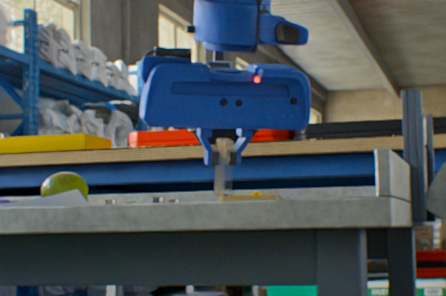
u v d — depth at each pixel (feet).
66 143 5.669
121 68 23.764
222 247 2.678
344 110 69.520
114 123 22.631
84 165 5.652
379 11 44.326
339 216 2.456
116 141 23.441
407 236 4.483
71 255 2.814
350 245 2.540
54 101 25.251
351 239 2.540
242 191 4.937
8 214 2.740
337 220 2.457
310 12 44.433
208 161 3.507
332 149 5.121
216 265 2.679
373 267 28.608
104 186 7.376
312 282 2.594
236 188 7.060
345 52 54.586
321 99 69.326
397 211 2.581
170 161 5.494
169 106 3.396
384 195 2.428
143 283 2.739
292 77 3.445
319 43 51.923
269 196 3.501
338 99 69.720
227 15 3.290
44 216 2.706
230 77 3.377
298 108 3.505
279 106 3.489
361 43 47.448
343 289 2.535
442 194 3.129
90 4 27.976
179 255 2.714
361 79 64.907
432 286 10.774
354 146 5.087
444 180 3.130
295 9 43.604
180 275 2.708
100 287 20.646
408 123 3.136
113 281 2.767
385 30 48.835
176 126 3.422
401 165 2.785
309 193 4.832
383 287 10.912
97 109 27.007
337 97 69.755
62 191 3.919
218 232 2.685
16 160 5.682
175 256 2.717
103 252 2.784
